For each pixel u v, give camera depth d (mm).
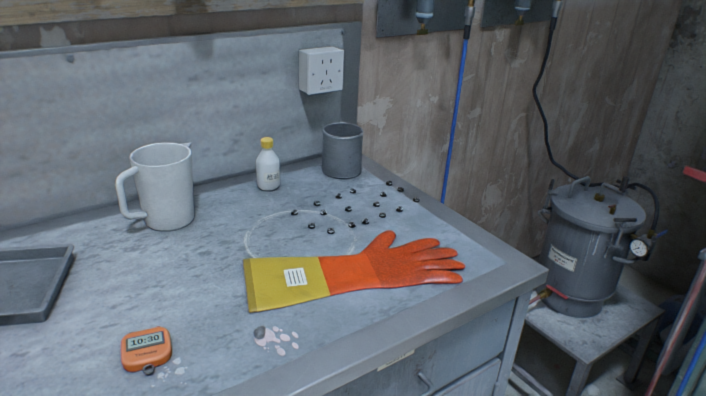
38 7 811
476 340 894
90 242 905
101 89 919
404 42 1281
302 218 1007
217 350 697
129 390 633
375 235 965
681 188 2120
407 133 1419
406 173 1483
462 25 1356
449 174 1594
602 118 1975
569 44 1664
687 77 2002
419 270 863
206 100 1038
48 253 849
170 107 1003
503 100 1593
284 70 1109
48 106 882
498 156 1699
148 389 635
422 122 1434
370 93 1288
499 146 1679
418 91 1377
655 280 2306
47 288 788
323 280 833
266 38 1055
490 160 1683
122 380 646
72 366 661
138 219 978
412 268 868
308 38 1109
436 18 1296
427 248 924
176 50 964
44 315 726
